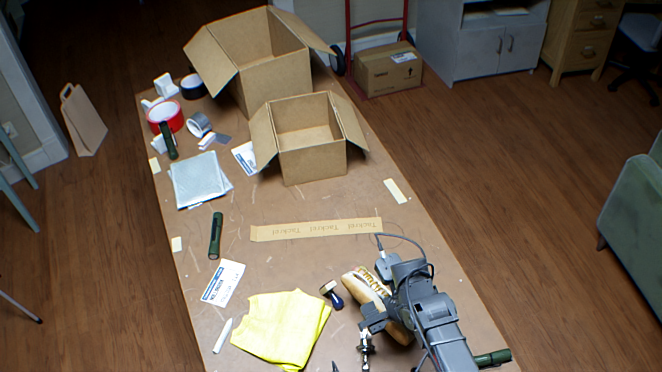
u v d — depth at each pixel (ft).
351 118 4.392
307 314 3.833
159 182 4.563
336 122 4.285
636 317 7.055
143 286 7.461
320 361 3.789
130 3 11.397
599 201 7.937
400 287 2.909
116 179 8.409
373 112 8.821
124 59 10.074
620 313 7.083
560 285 7.283
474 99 8.970
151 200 8.147
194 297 4.036
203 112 4.951
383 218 4.289
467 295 3.976
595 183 8.102
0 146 7.823
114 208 8.126
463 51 8.284
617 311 7.098
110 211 8.105
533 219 7.772
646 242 6.122
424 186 8.058
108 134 8.948
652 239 5.983
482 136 8.537
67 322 7.271
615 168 8.264
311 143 4.662
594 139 8.565
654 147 5.699
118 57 10.141
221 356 3.826
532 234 7.654
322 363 3.782
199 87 4.920
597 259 7.463
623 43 10.119
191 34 10.305
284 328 3.788
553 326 7.019
